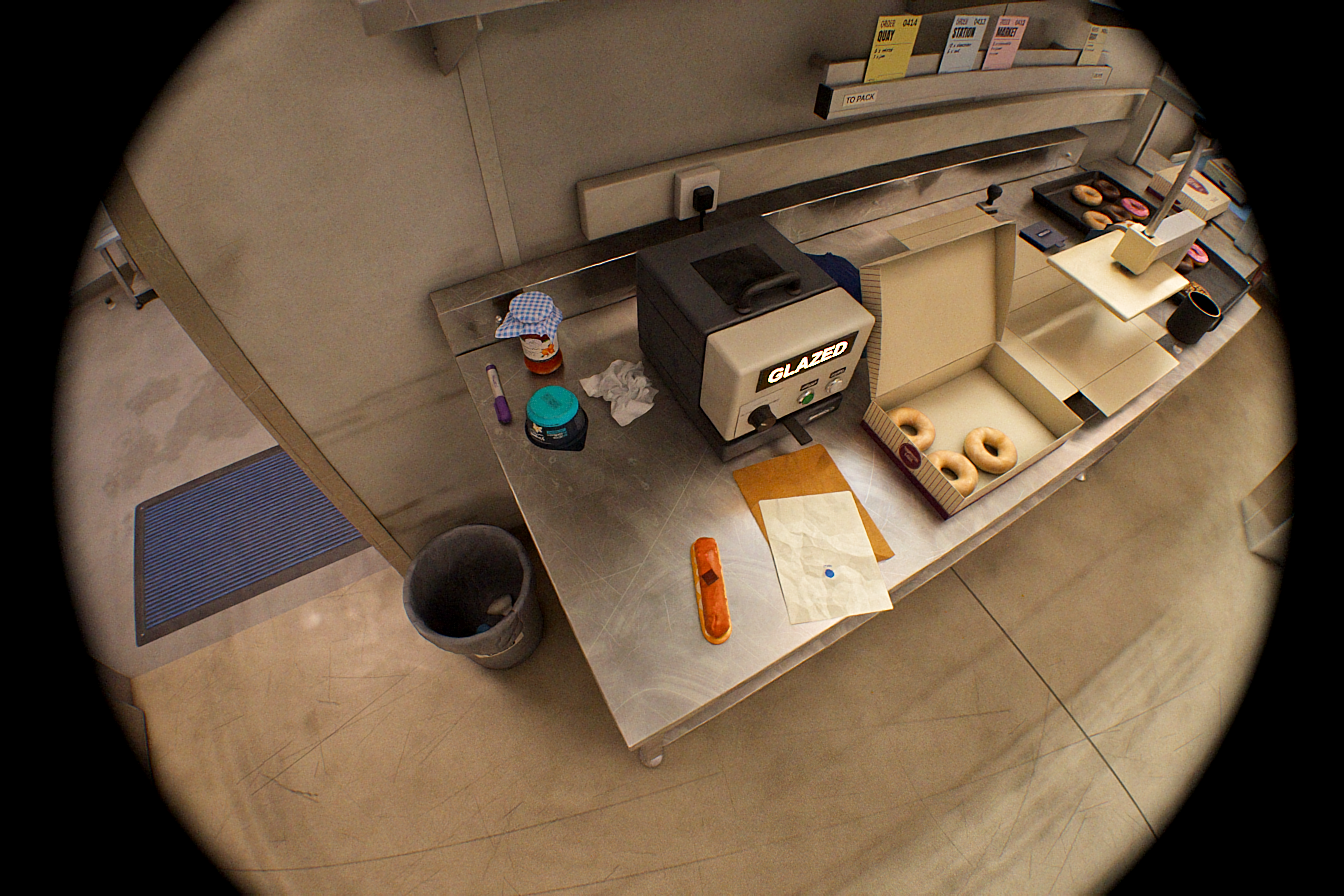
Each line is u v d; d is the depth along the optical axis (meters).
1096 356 0.982
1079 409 0.957
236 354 0.827
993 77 1.012
